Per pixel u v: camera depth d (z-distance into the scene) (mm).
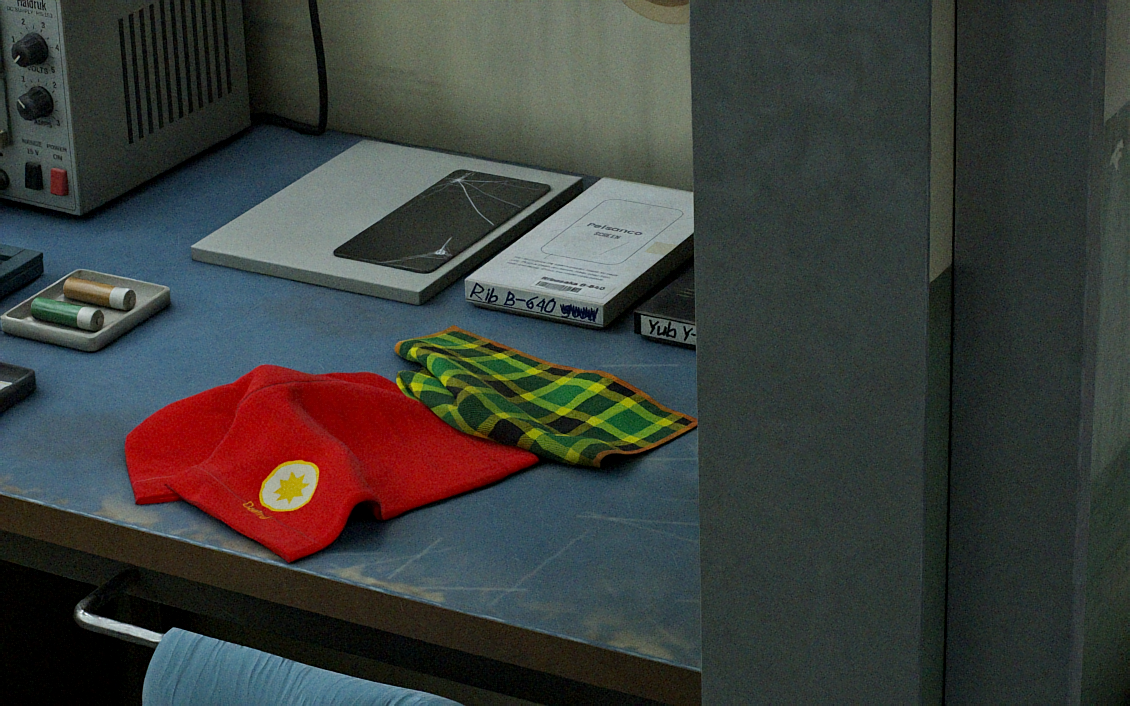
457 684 2481
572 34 2196
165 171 2267
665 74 2171
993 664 1391
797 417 1359
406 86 2283
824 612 1392
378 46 2281
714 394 1376
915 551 1356
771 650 1414
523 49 2221
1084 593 1368
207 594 1807
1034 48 1266
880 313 1318
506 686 1723
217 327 2024
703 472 1395
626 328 2000
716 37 1306
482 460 1835
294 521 1774
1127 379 1563
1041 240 1298
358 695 1692
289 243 2115
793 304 1338
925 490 1344
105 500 1817
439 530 1771
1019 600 1372
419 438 1859
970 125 1294
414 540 1761
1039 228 1297
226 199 2215
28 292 2085
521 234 2140
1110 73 1460
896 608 1372
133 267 2115
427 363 1919
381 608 1717
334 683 1701
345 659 2530
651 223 2100
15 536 1868
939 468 1357
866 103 1283
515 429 1841
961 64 1285
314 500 1780
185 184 2243
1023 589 1368
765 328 1349
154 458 1845
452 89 2264
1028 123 1281
